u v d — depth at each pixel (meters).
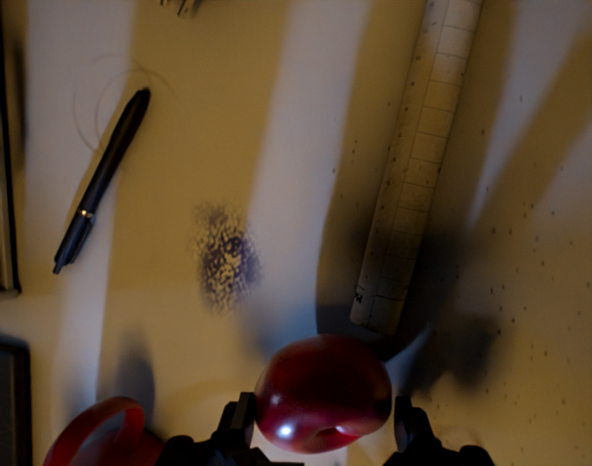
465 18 0.242
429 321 0.284
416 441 0.231
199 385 0.339
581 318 0.259
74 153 0.351
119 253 0.348
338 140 0.289
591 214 0.252
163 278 0.339
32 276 0.376
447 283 0.278
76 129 0.348
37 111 0.358
